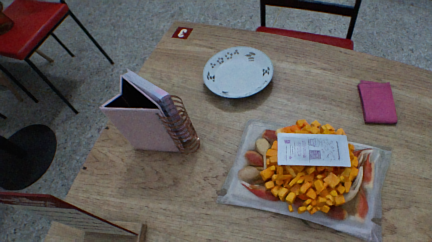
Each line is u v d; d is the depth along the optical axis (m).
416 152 0.497
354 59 0.592
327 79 0.569
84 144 1.388
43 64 1.663
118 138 0.525
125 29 1.756
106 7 1.882
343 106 0.540
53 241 0.445
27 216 1.233
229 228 0.450
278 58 0.596
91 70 1.610
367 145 0.504
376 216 0.451
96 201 0.473
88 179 0.491
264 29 1.015
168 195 0.475
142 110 0.385
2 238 1.189
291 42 0.616
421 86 0.560
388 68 0.581
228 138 0.517
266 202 0.448
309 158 0.412
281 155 0.415
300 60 0.592
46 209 0.289
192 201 0.470
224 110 0.542
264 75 0.561
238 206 0.465
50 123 1.456
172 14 1.795
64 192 1.280
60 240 0.445
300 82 0.566
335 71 0.578
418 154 0.495
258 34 0.630
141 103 0.463
